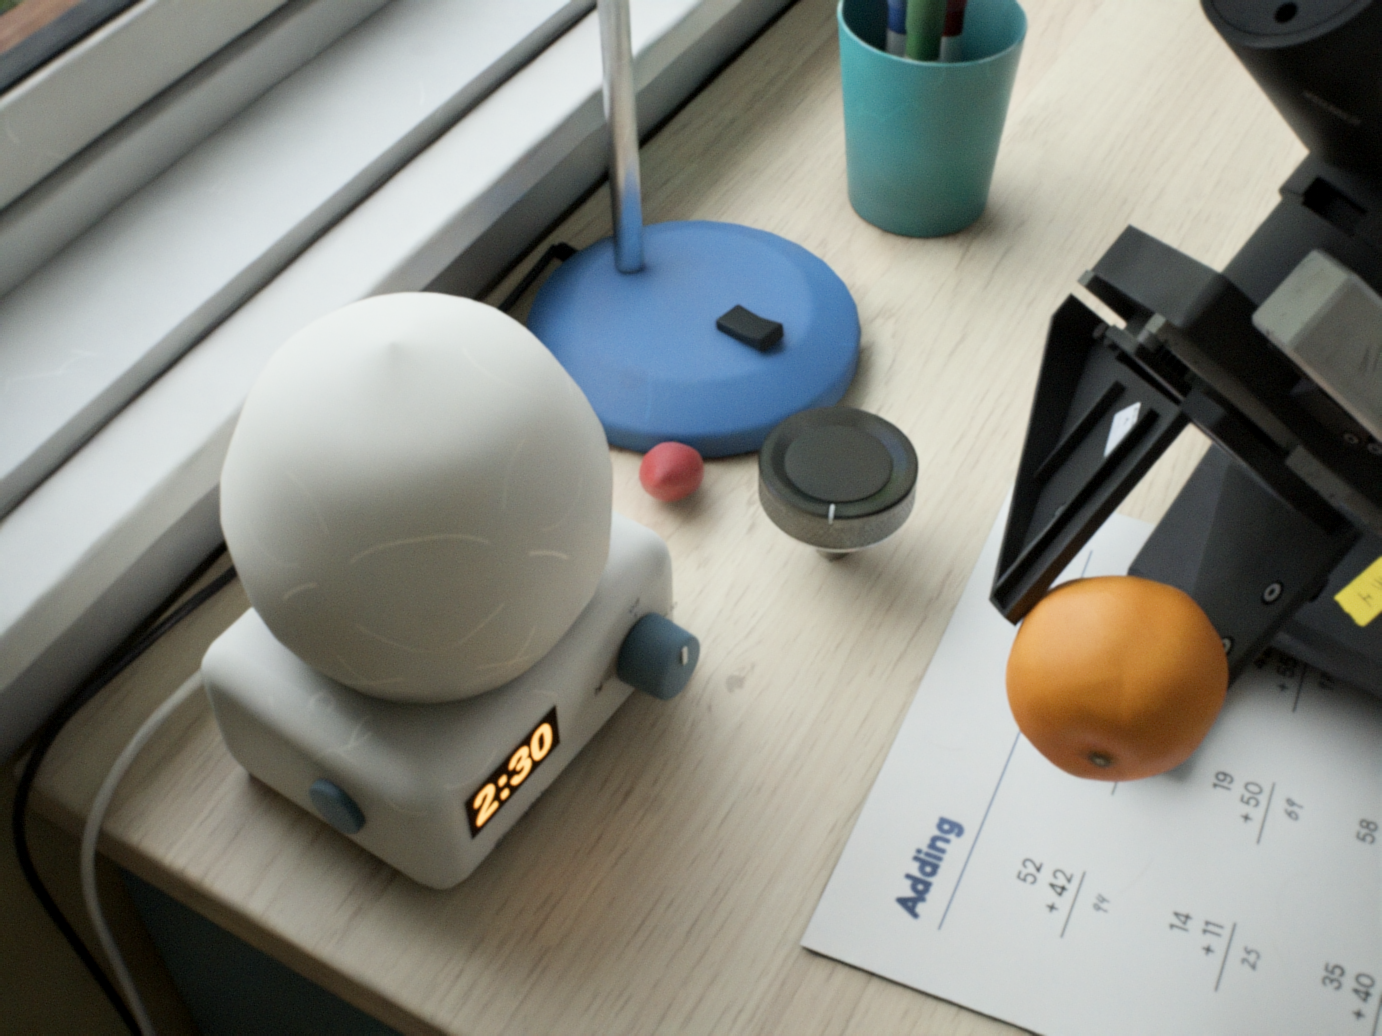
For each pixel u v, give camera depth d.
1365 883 0.538
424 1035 0.517
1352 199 0.461
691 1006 0.511
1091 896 0.536
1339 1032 0.502
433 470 0.451
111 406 0.581
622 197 0.679
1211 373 0.456
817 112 0.831
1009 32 0.733
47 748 0.562
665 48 0.753
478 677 0.489
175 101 0.655
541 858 0.546
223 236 0.631
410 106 0.689
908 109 0.708
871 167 0.743
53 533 0.542
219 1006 0.659
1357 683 0.565
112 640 0.606
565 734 0.545
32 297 0.608
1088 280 0.501
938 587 0.625
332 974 0.524
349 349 0.468
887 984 0.516
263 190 0.651
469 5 0.744
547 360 0.488
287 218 0.638
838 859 0.547
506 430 0.462
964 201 0.751
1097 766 0.453
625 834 0.553
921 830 0.552
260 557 0.469
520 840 0.551
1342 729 0.580
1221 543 0.515
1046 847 0.548
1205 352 0.448
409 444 0.452
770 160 0.803
